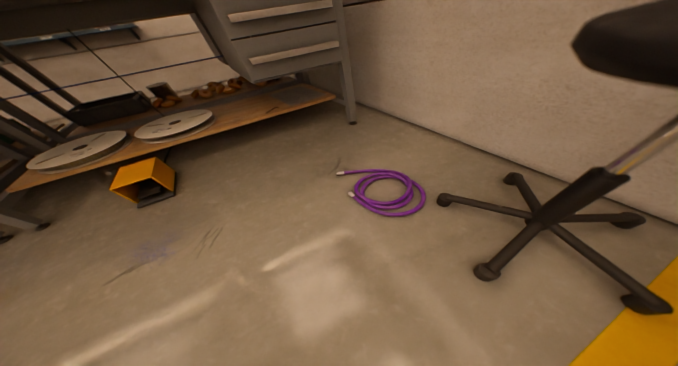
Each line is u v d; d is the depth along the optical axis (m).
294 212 0.757
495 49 0.647
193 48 2.455
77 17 0.883
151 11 0.964
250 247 0.663
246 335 0.476
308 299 0.519
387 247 0.601
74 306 0.585
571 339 0.401
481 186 0.737
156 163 0.952
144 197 0.929
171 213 0.841
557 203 0.462
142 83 2.463
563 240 0.500
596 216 0.525
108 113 1.380
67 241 0.793
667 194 0.523
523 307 0.449
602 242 0.534
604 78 0.500
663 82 0.197
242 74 0.953
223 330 0.490
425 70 0.899
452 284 0.503
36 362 0.488
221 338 0.478
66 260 0.720
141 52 2.284
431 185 0.773
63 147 1.009
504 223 0.612
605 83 0.503
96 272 0.665
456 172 0.811
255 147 1.195
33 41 1.818
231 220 0.766
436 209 0.684
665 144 0.301
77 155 0.906
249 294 0.547
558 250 0.533
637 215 0.525
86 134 1.266
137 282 0.618
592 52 0.234
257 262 0.618
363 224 0.675
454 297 0.481
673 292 0.436
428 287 0.505
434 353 0.410
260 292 0.548
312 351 0.438
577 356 0.382
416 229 0.635
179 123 1.063
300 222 0.716
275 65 0.821
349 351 0.430
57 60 2.058
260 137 1.291
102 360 0.474
